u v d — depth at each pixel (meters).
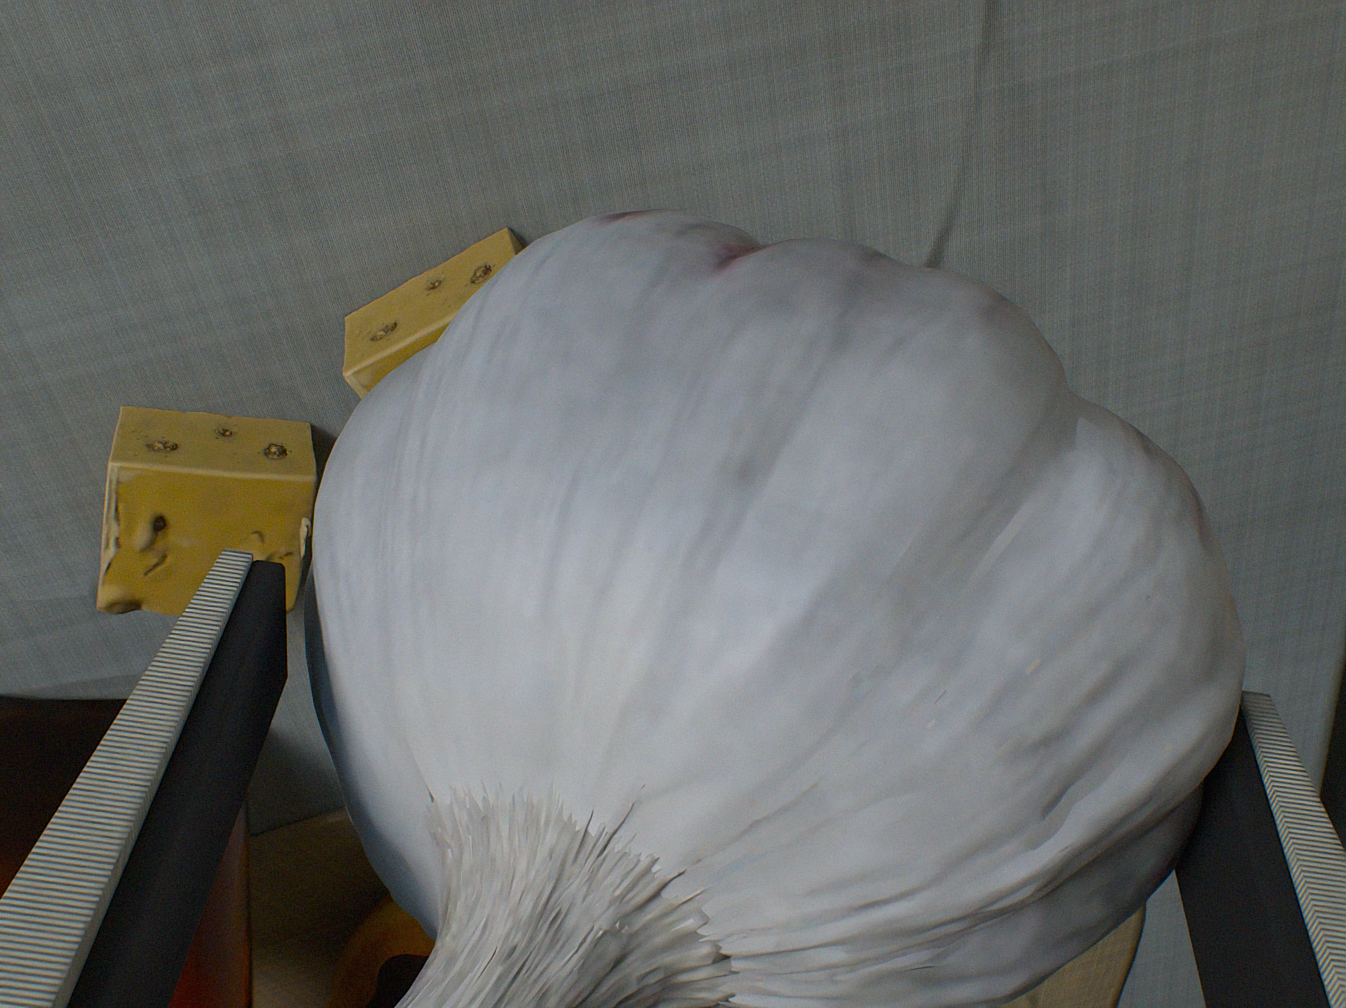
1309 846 0.089
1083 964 0.518
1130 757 0.085
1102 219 0.336
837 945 0.084
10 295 0.297
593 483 0.082
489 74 0.288
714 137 0.305
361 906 0.426
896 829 0.080
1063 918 0.089
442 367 0.091
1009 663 0.081
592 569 0.082
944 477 0.081
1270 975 0.084
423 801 0.088
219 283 0.304
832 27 0.296
